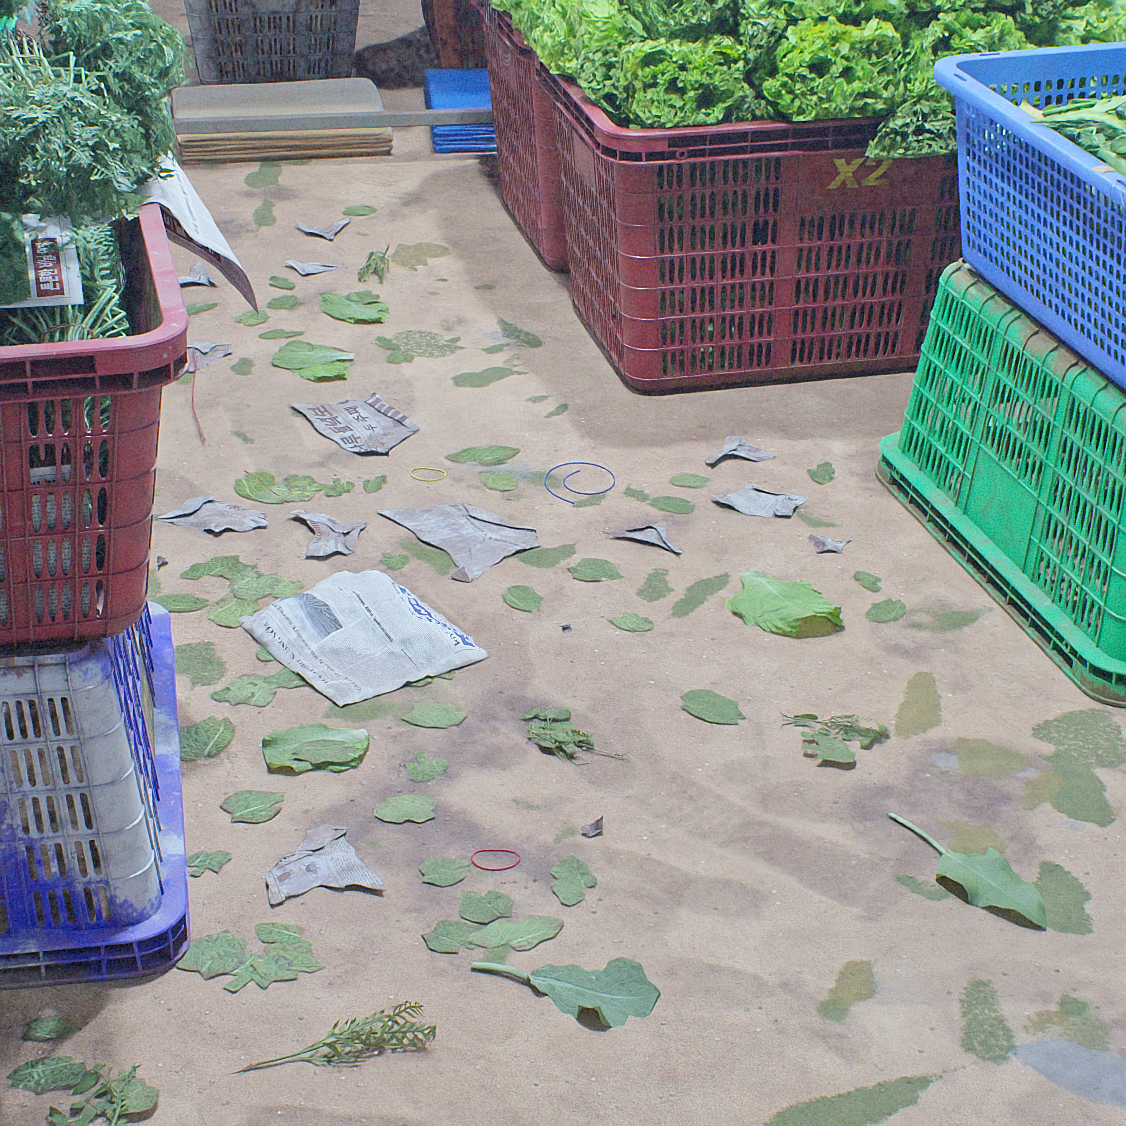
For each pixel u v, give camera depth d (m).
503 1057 2.342
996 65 3.207
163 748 2.734
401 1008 2.407
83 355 2.163
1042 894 2.585
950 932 2.525
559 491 3.427
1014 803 2.739
